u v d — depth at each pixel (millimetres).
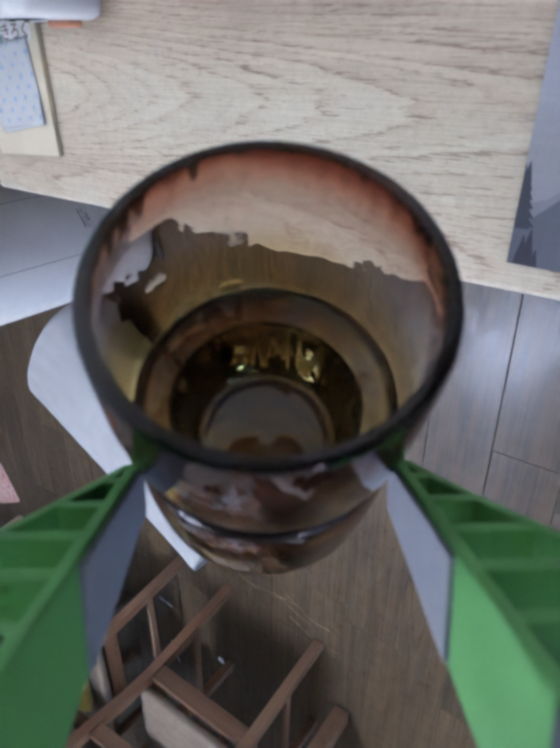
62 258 1523
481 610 92
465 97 331
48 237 1498
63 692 94
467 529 113
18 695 78
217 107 429
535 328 1204
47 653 88
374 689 1937
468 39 319
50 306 1565
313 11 362
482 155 337
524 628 81
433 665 1737
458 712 1749
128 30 449
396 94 352
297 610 2020
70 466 2585
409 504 133
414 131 354
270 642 2189
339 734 2033
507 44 310
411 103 349
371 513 1655
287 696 1870
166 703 1885
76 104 511
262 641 2217
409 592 1684
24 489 2958
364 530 1695
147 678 1919
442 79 334
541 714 72
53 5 413
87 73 490
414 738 1911
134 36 448
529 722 75
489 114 327
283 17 375
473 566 98
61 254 1520
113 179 519
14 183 606
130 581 2661
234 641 2334
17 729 77
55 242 1510
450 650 108
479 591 93
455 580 104
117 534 126
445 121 342
